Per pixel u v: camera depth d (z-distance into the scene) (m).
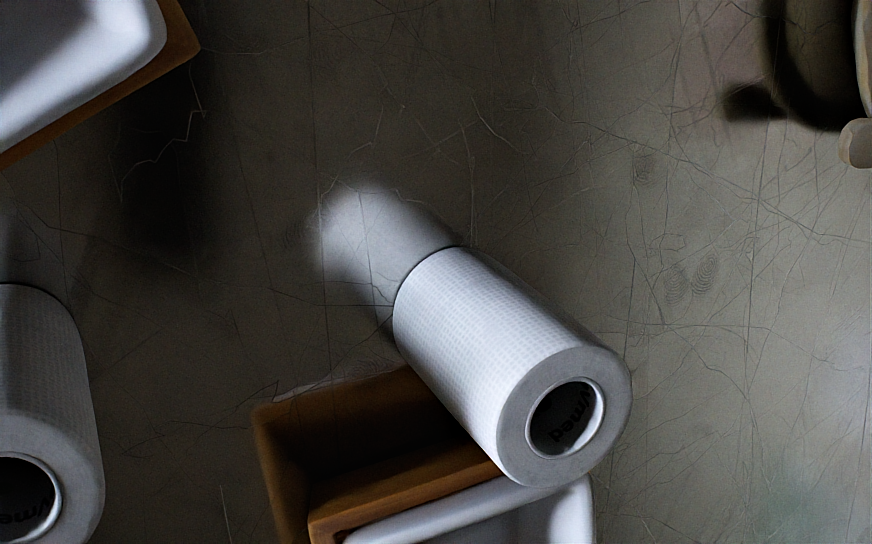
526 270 0.318
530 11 0.285
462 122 0.289
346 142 0.276
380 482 0.296
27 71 0.198
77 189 0.248
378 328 0.303
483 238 0.307
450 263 0.292
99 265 0.258
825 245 0.376
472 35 0.280
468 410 0.252
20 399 0.192
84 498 0.199
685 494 0.394
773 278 0.370
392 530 0.277
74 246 0.253
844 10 0.337
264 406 0.296
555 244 0.319
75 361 0.232
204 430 0.290
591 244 0.326
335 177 0.278
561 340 0.242
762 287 0.369
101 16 0.199
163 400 0.281
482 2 0.277
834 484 0.440
